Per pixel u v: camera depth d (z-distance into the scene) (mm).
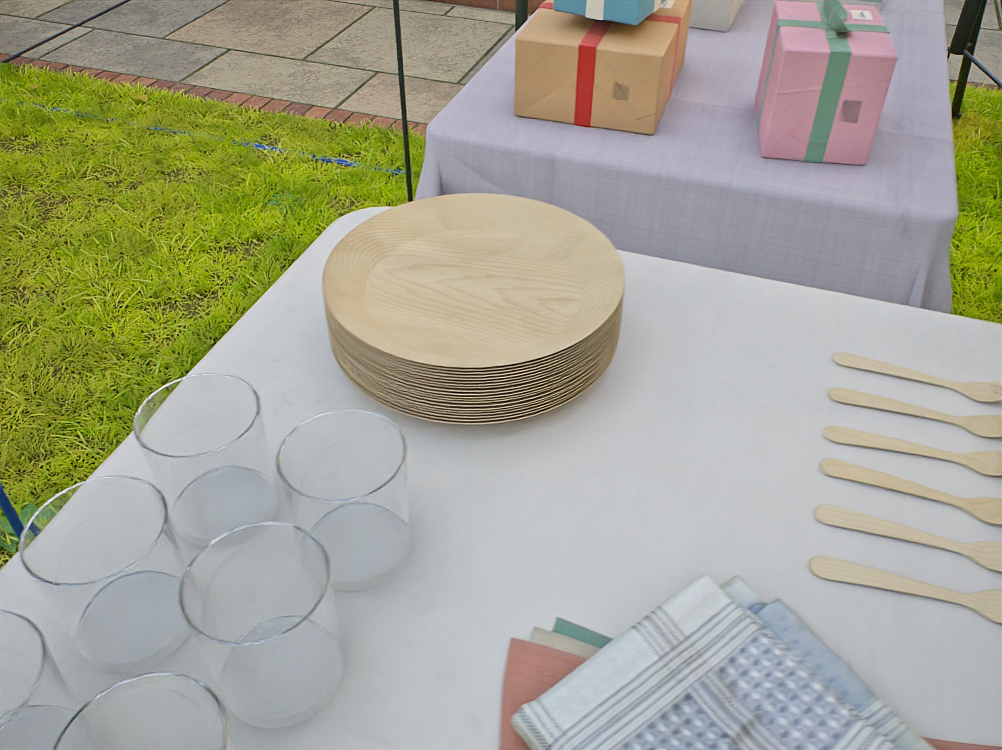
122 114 2813
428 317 711
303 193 2422
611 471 664
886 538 617
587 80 1060
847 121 992
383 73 3079
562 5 1056
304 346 774
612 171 1036
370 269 759
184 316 2017
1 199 2408
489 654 547
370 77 3058
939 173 1013
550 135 1082
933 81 1211
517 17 2187
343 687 530
